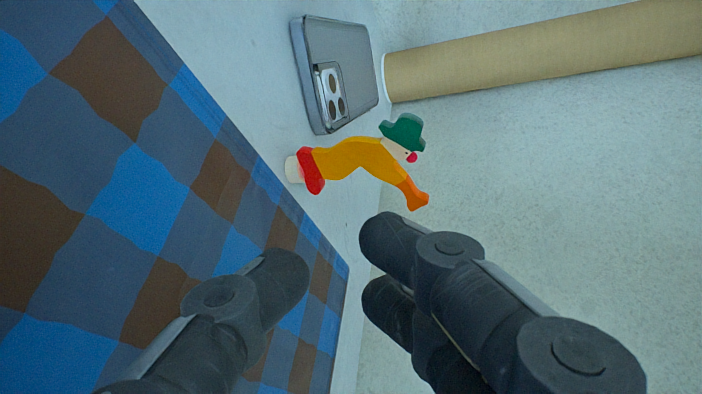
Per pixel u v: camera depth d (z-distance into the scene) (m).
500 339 0.062
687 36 0.322
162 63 0.126
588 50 0.348
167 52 0.128
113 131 0.108
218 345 0.077
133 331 0.110
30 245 0.086
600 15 0.343
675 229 0.290
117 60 0.110
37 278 0.087
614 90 0.385
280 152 0.198
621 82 0.388
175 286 0.125
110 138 0.107
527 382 0.054
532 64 0.368
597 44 0.343
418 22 0.430
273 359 0.178
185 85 0.135
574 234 0.314
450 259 0.080
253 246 0.169
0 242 0.081
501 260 0.323
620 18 0.335
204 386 0.070
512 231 0.334
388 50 0.468
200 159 0.140
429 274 0.081
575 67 0.363
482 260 0.080
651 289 0.273
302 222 0.215
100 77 0.105
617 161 0.339
